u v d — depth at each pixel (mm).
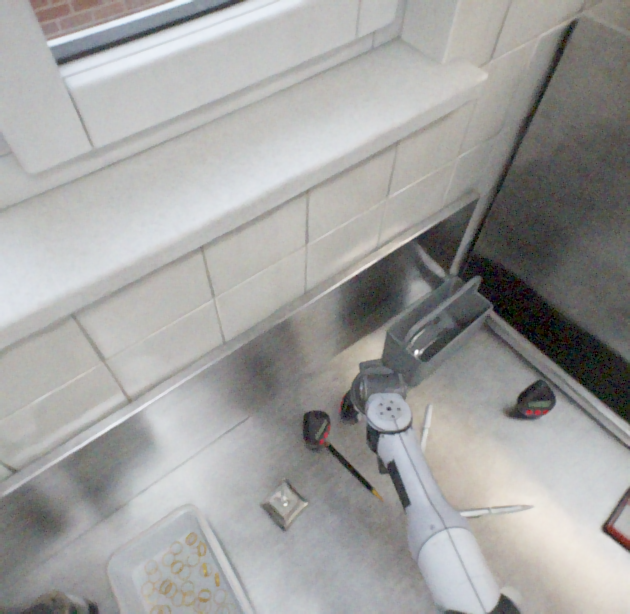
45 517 736
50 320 446
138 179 516
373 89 604
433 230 909
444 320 1085
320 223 702
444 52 621
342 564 827
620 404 1008
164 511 870
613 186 796
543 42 750
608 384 1005
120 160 528
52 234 473
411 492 471
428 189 837
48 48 401
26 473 649
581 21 720
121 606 728
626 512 860
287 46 535
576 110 783
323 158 536
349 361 1032
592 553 843
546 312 1036
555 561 835
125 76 450
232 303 701
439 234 939
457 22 598
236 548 839
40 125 434
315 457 922
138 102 473
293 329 826
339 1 539
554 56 799
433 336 1063
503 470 913
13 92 406
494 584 415
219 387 801
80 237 471
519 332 1130
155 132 531
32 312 429
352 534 851
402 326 995
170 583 797
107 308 553
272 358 851
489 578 416
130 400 711
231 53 499
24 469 652
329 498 883
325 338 937
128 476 813
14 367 529
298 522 861
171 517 794
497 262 1074
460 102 622
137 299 573
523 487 897
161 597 800
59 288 439
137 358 650
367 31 592
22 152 440
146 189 508
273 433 947
